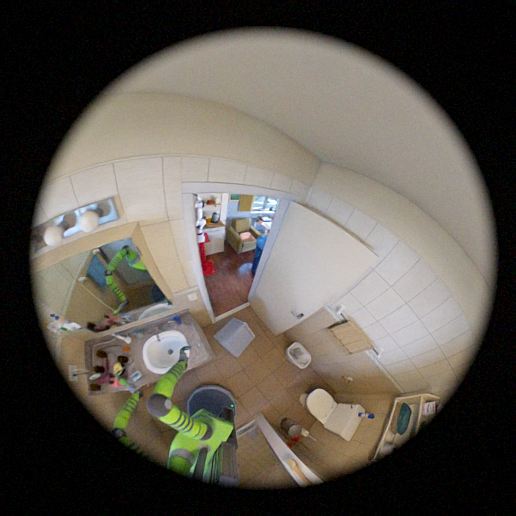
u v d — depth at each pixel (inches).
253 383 44.47
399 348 17.77
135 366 16.33
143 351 21.57
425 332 11.48
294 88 4.27
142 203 12.16
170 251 21.47
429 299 12.10
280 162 22.91
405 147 4.12
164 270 23.04
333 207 31.52
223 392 32.21
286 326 57.25
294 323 51.38
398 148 5.09
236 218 125.66
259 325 74.89
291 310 50.27
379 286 24.90
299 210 33.40
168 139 8.71
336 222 32.27
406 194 12.91
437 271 10.55
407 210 15.11
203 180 16.78
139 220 13.29
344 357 36.84
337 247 28.17
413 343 14.01
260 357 57.89
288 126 13.60
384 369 20.55
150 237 16.52
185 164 12.96
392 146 5.57
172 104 5.00
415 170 5.66
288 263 43.63
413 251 15.79
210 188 18.25
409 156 4.71
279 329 63.79
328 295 34.07
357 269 25.24
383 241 22.24
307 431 19.54
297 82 3.37
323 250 31.65
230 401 29.41
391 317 21.67
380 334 24.38
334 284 31.59
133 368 15.40
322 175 30.62
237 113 10.67
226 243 135.23
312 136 14.62
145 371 17.16
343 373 37.14
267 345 64.94
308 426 23.67
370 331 27.56
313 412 24.83
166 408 5.26
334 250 29.07
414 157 4.17
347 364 35.43
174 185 14.16
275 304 58.47
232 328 43.67
